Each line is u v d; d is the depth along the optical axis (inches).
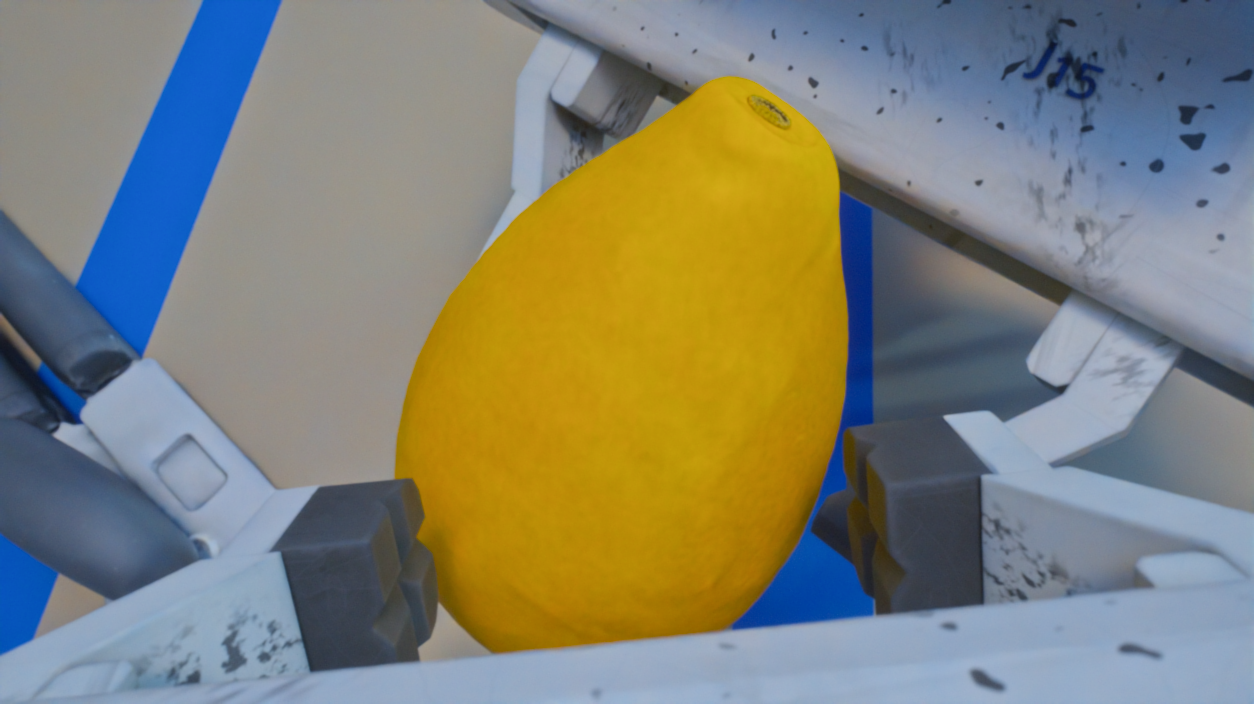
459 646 9.41
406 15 13.91
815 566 9.36
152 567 8.20
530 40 13.36
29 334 10.50
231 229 12.35
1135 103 4.17
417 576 3.77
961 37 4.62
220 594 3.01
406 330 11.28
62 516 8.10
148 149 13.23
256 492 9.73
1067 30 4.37
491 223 11.89
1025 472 3.06
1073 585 2.83
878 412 10.06
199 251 12.24
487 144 12.52
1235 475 9.30
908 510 3.13
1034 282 5.35
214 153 13.03
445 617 9.57
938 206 4.63
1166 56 4.14
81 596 10.15
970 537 3.15
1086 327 4.40
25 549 8.16
